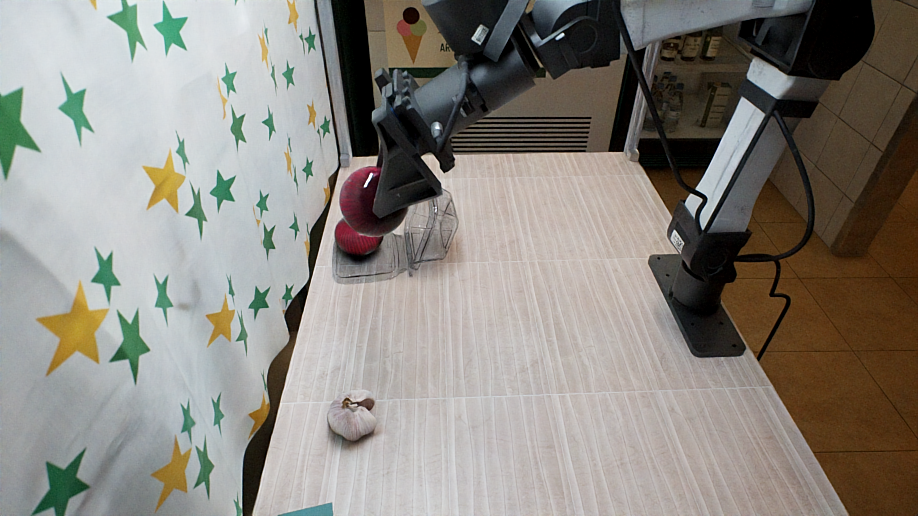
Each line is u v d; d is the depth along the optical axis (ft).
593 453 1.927
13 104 0.838
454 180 3.367
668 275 2.631
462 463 1.897
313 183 2.932
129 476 1.144
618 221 3.030
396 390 2.138
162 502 1.259
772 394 2.123
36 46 0.924
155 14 1.368
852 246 6.381
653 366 2.232
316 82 3.046
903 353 5.307
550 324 2.416
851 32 1.603
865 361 5.230
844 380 5.053
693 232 2.131
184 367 1.435
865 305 5.832
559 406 2.081
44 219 0.887
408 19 6.496
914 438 4.575
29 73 0.890
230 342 1.734
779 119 1.769
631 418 2.039
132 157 1.238
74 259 0.959
